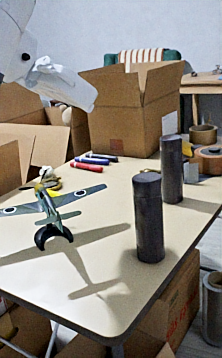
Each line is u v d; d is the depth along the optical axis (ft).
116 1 10.461
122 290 1.795
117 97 3.490
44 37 12.443
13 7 1.341
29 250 2.223
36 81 1.895
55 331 2.545
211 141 3.841
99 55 11.479
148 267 1.951
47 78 1.765
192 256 4.364
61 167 3.617
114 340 1.531
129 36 10.651
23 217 2.654
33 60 1.796
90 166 3.416
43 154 4.124
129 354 3.900
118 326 1.577
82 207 2.718
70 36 11.823
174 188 2.573
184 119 10.676
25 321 3.767
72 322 1.629
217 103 9.941
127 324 1.583
